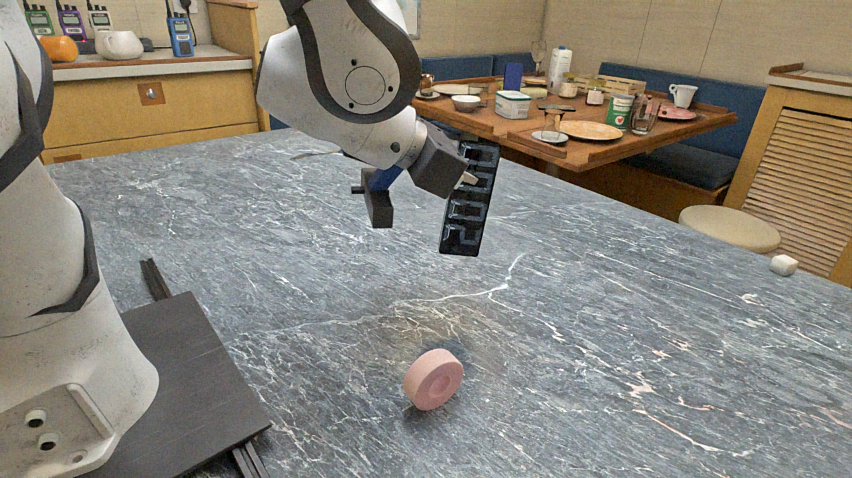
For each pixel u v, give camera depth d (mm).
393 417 505
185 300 631
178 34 1462
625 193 2308
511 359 594
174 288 697
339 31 356
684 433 502
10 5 339
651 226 964
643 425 509
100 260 757
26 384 377
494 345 616
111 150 1383
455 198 610
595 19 2702
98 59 1389
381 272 763
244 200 991
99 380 414
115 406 431
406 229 903
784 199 1841
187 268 747
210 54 1578
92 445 418
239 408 475
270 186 1065
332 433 483
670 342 636
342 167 1198
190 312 609
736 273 809
